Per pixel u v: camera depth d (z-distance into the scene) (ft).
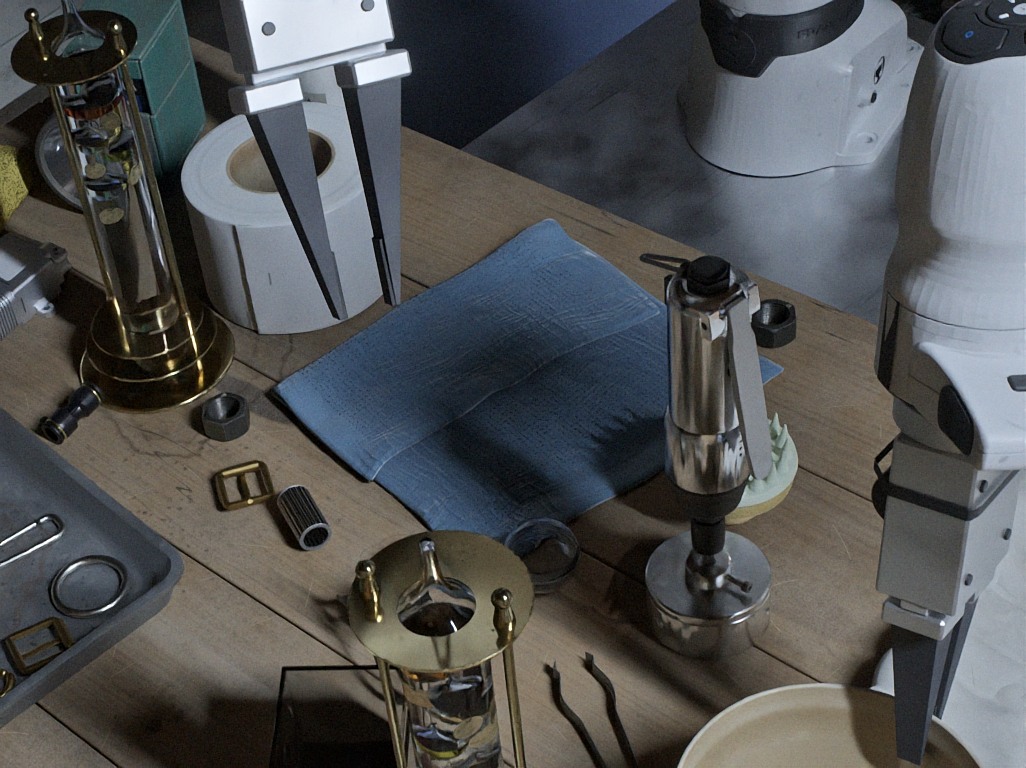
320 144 4.861
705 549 3.848
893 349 2.922
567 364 4.605
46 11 10.495
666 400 4.466
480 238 5.009
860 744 3.492
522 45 8.207
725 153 5.213
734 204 5.131
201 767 4.001
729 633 3.891
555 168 5.374
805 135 5.105
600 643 4.035
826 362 4.476
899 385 2.937
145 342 4.752
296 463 4.565
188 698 4.133
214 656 4.201
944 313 2.817
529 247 4.859
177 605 4.323
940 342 2.843
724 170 5.235
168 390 4.794
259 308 4.834
